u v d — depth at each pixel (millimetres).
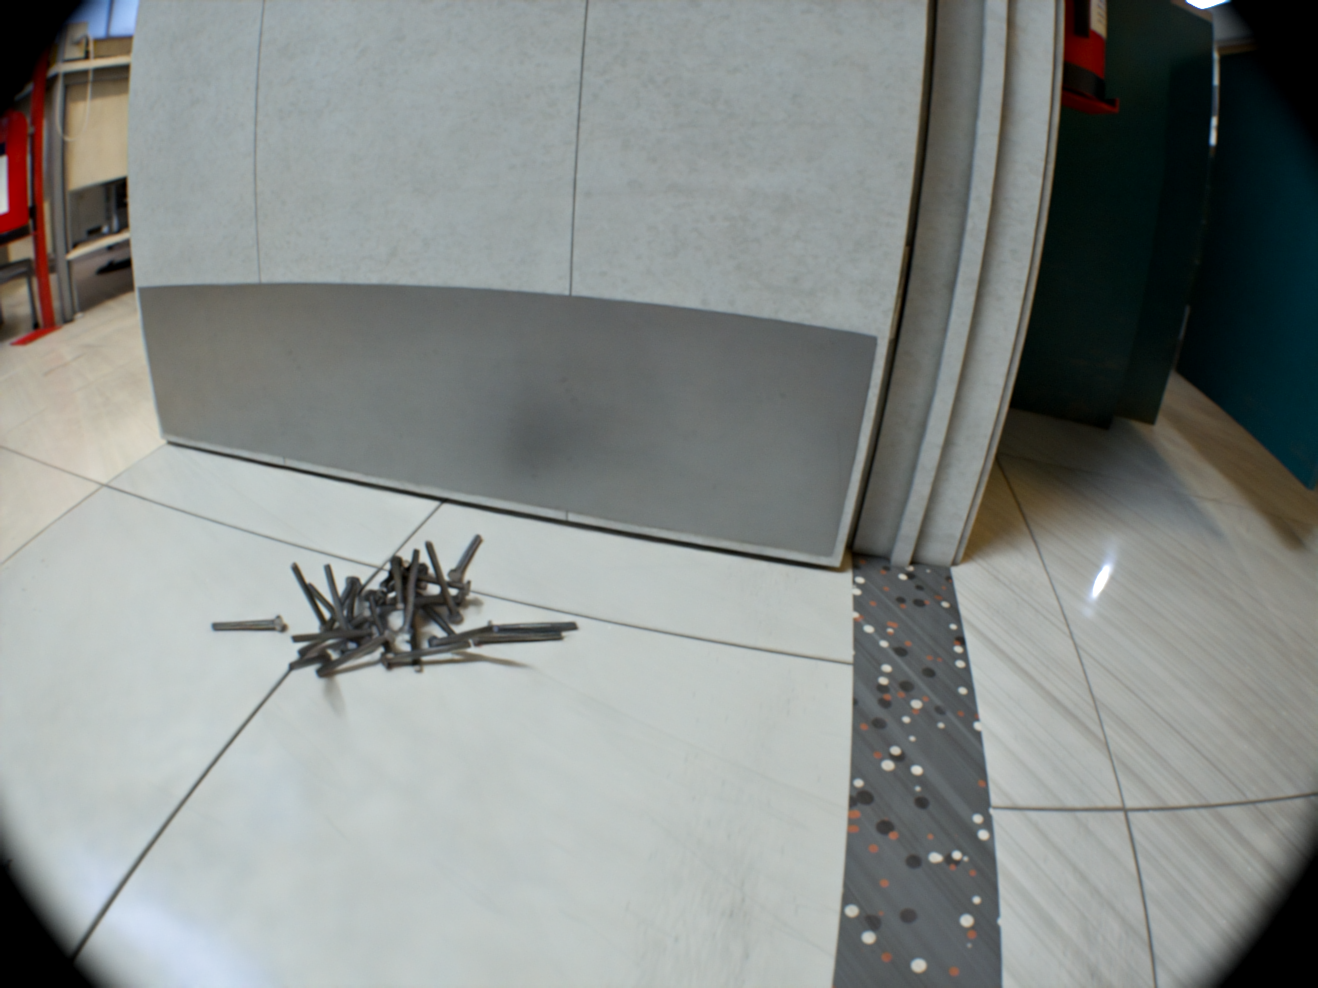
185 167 537
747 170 455
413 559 498
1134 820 344
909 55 384
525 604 540
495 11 425
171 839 291
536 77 449
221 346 633
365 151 502
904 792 386
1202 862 296
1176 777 370
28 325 1392
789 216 465
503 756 401
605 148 468
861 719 445
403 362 592
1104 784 375
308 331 599
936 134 442
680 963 284
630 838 355
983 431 546
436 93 467
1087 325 935
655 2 403
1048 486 791
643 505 607
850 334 496
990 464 565
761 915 311
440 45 445
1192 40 689
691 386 545
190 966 221
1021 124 417
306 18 443
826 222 461
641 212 487
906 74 392
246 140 513
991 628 537
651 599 555
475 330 562
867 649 510
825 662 498
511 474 623
